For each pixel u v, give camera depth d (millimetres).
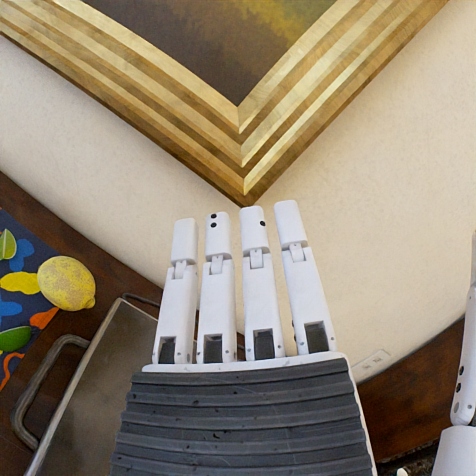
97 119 337
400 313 528
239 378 66
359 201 391
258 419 55
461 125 304
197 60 278
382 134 332
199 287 498
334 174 371
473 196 366
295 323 88
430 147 332
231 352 86
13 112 322
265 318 92
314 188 384
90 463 159
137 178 387
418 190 372
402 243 428
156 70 273
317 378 62
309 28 246
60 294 272
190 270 120
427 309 523
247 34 258
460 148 324
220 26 254
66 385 236
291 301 96
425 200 380
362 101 310
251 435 52
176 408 62
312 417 52
